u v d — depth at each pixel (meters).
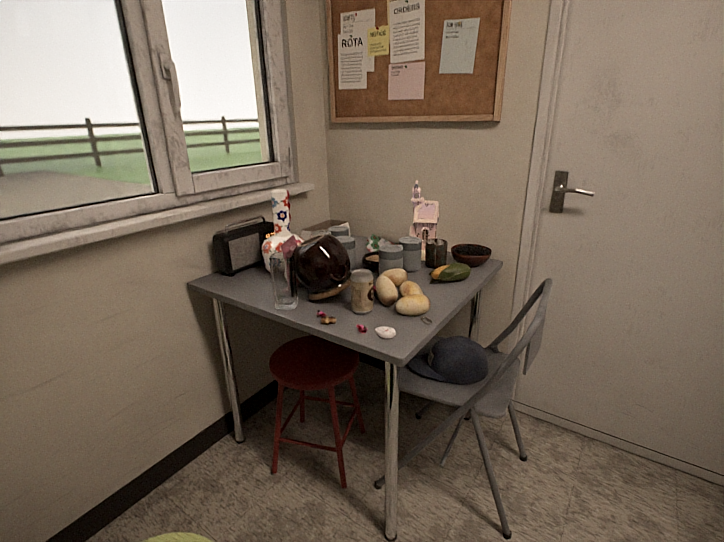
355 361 1.440
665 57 1.181
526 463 1.561
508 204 1.513
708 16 1.105
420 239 1.463
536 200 1.472
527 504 1.399
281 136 1.687
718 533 1.289
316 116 1.829
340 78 1.743
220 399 1.678
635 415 1.538
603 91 1.290
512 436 1.692
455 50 1.438
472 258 1.449
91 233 1.099
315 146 1.861
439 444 1.661
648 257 1.357
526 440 1.670
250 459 1.611
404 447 1.650
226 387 1.692
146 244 1.298
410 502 1.417
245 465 1.584
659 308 1.384
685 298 1.333
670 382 1.434
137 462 1.418
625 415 1.559
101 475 1.320
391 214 1.825
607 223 1.396
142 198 1.288
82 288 1.168
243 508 1.410
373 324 1.112
